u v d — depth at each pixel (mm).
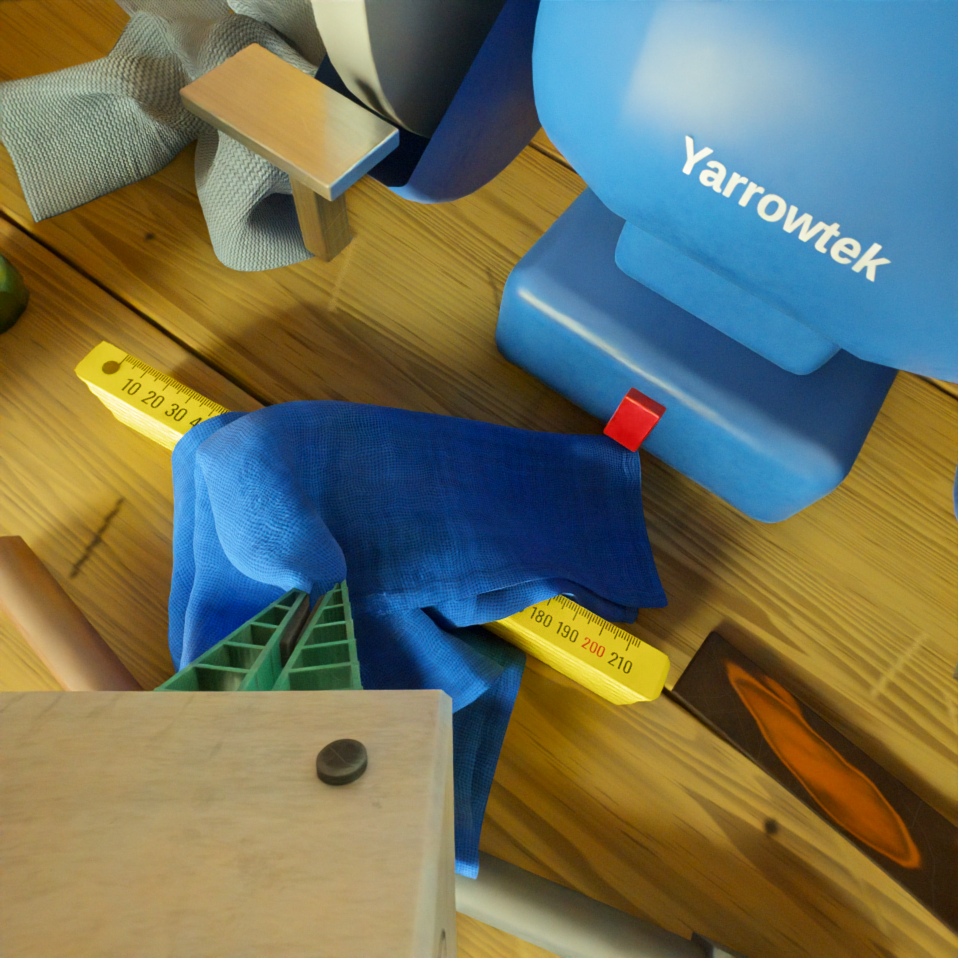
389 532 202
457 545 204
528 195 324
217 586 212
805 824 220
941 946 211
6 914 58
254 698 86
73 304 269
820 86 139
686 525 260
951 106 132
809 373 228
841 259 160
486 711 219
